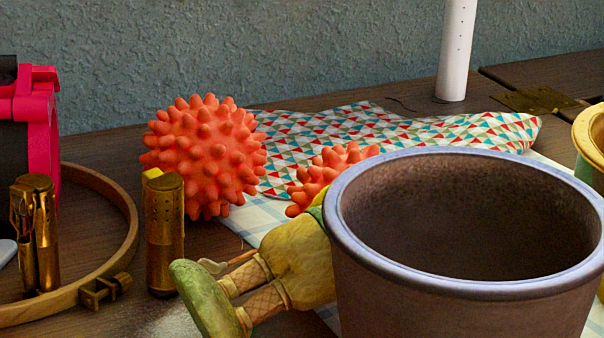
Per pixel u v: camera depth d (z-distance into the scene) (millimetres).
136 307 526
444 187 474
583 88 828
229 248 582
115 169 662
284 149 690
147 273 530
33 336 500
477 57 933
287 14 818
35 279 517
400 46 886
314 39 840
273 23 815
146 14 760
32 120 555
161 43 776
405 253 481
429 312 382
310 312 529
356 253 390
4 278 544
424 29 891
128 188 640
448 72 780
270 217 615
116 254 549
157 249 518
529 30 950
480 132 685
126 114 787
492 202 472
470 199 475
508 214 470
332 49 853
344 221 436
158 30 770
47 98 554
